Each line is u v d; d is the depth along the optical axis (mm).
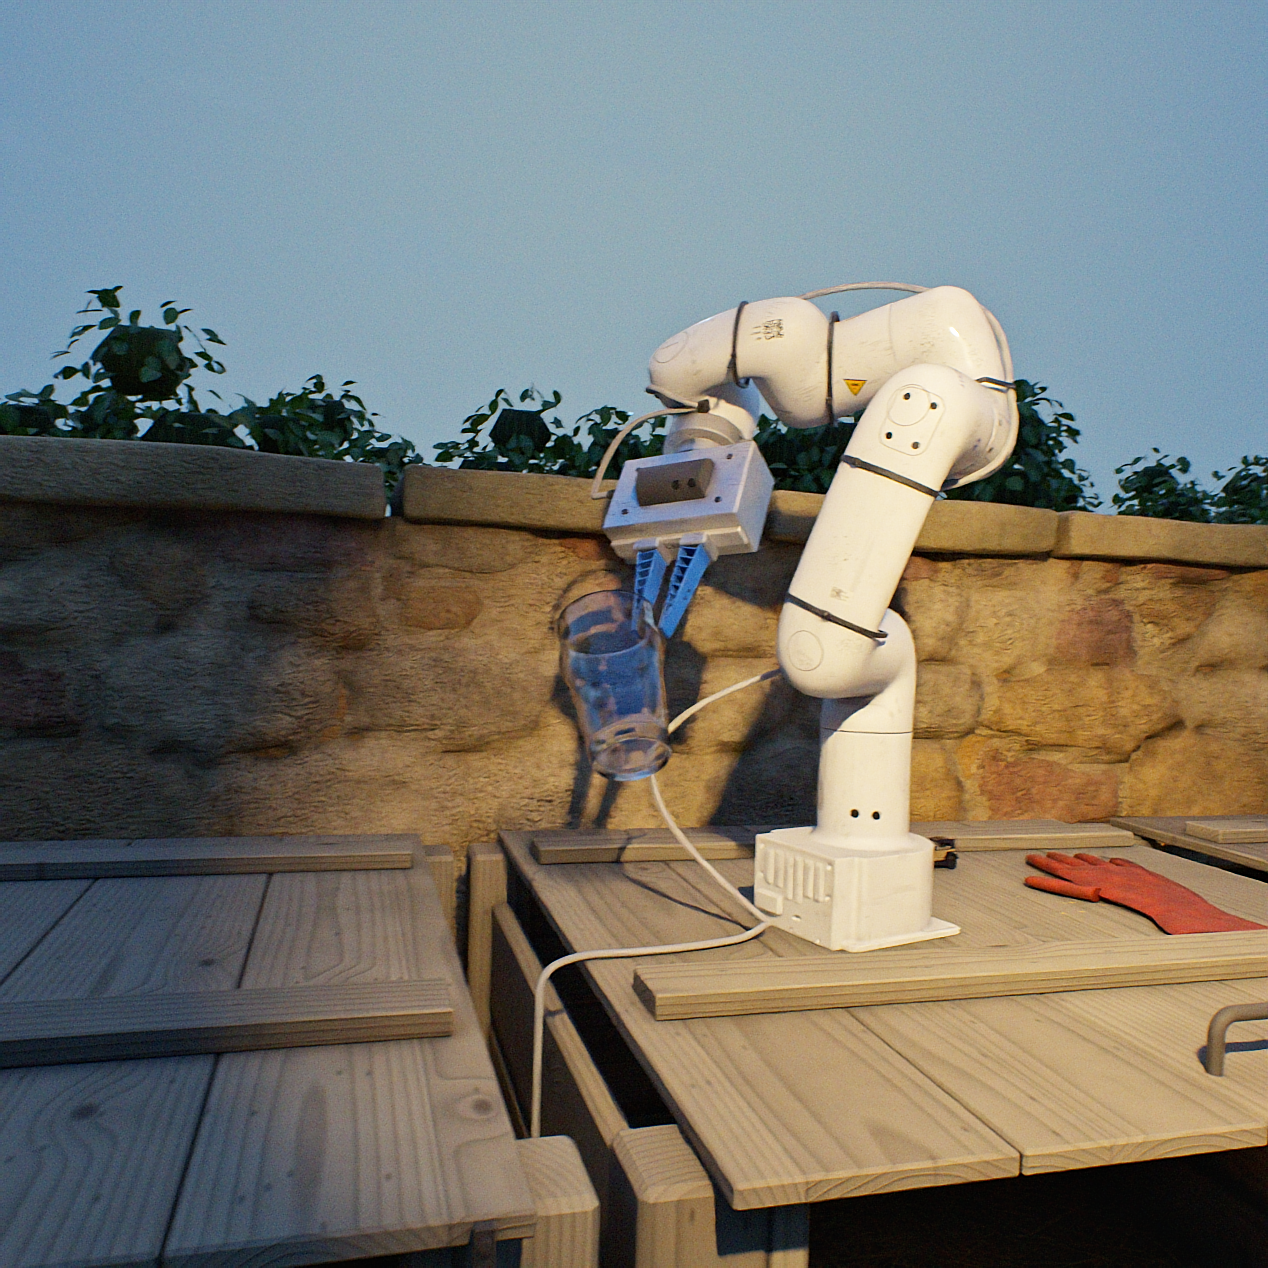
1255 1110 597
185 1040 621
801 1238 544
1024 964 785
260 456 1262
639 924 917
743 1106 581
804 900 890
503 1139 536
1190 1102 604
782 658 848
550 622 1407
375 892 993
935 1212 1308
